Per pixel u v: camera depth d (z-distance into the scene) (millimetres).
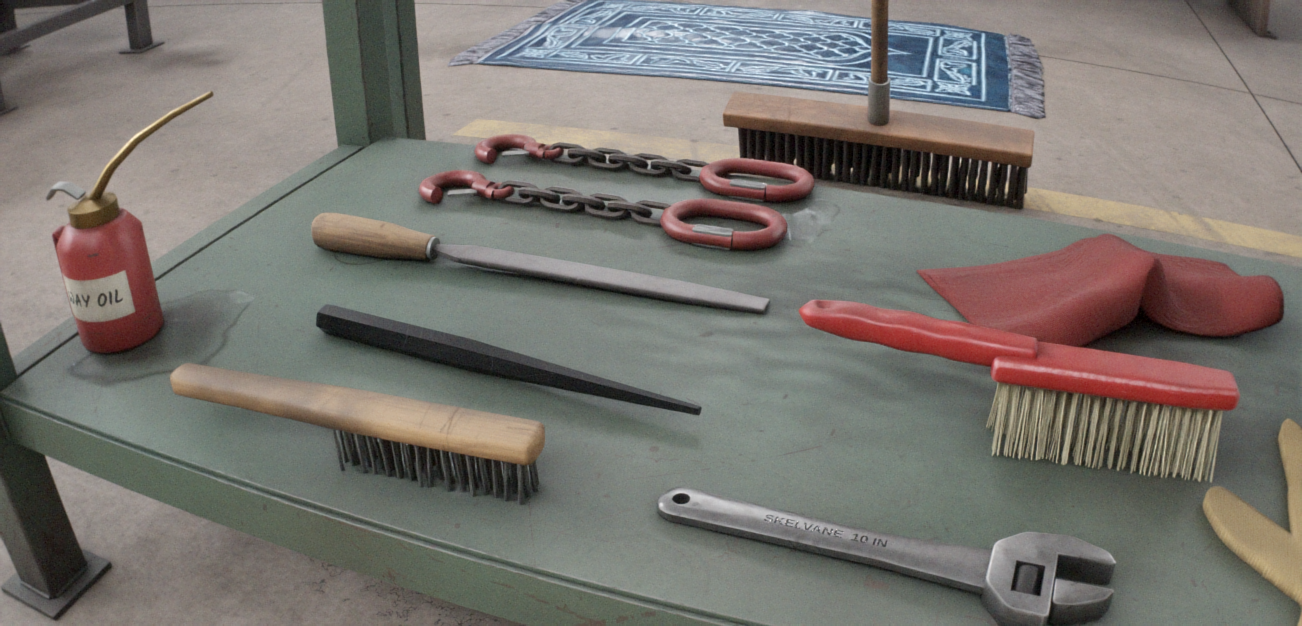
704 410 664
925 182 1490
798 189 953
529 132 1754
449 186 1000
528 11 2617
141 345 741
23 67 2519
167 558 821
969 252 865
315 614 772
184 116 1944
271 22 2687
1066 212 1451
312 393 600
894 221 921
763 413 660
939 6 2708
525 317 773
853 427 645
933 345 608
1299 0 3432
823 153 1521
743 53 2177
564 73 2078
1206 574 508
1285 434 604
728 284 815
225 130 1843
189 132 1848
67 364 716
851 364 710
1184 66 2276
